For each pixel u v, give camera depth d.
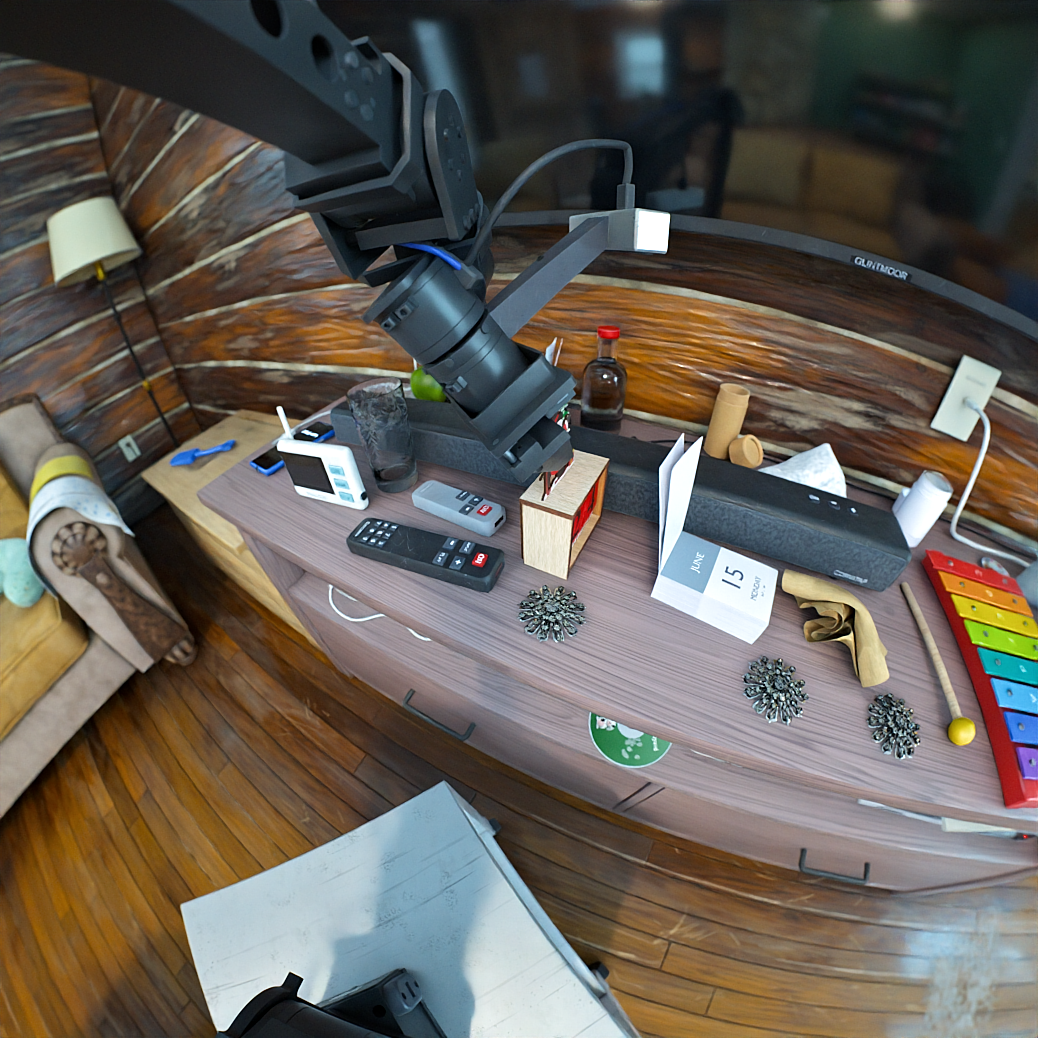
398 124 0.107
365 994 0.148
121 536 0.674
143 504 1.477
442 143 0.118
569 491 0.317
